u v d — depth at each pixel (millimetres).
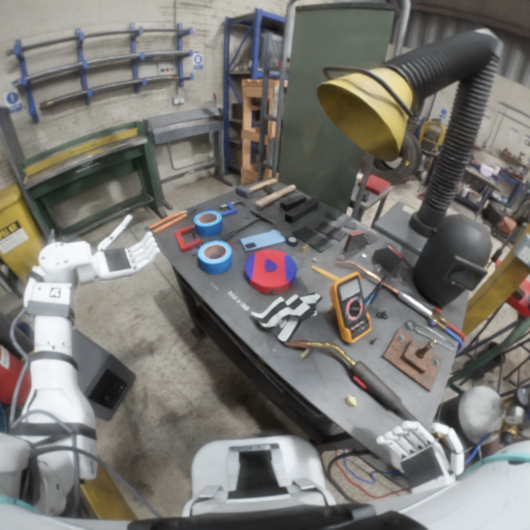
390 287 720
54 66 1020
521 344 1068
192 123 2255
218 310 629
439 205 966
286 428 1096
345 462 953
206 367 1313
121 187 2312
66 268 345
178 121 2134
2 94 798
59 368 264
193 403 1142
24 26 602
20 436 158
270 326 595
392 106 419
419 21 3437
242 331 590
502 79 2929
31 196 1201
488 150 4149
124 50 1402
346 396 481
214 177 3213
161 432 990
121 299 1586
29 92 970
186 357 1341
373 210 2941
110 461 801
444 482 216
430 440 284
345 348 575
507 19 1864
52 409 226
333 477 902
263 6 1957
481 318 788
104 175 1814
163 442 953
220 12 1726
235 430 1064
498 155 4029
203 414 1105
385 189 1363
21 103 979
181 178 2901
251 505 181
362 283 751
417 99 477
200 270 732
